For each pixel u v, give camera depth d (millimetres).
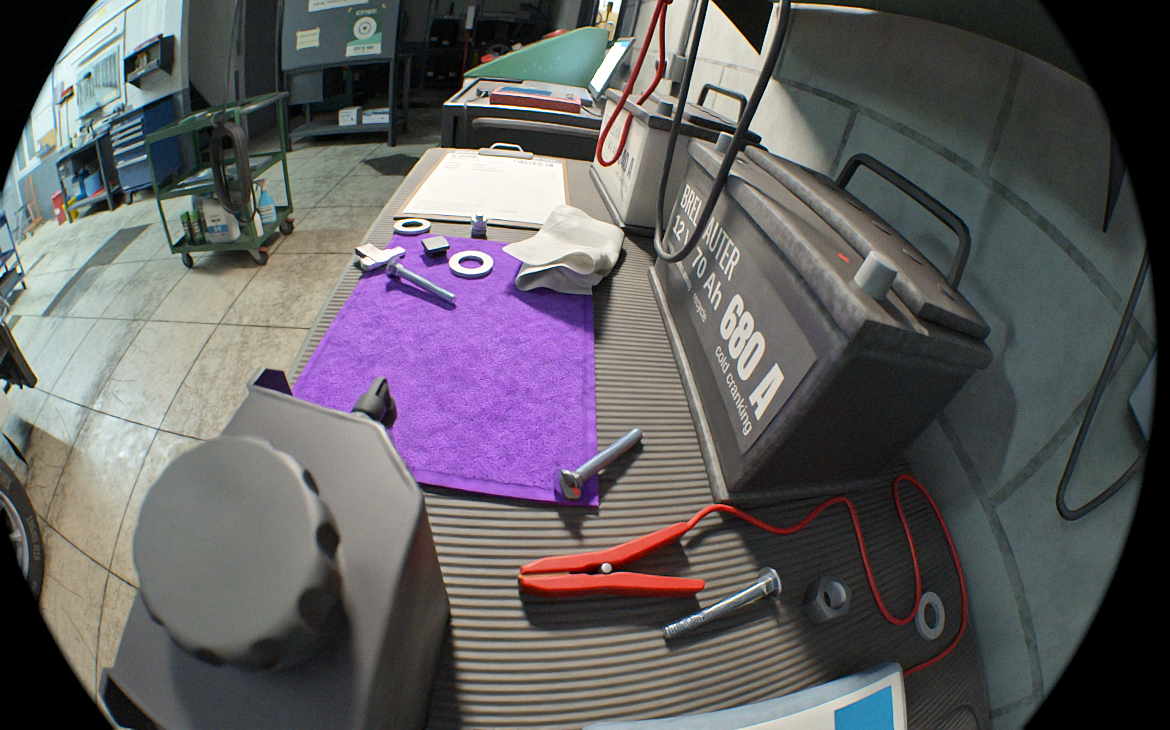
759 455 213
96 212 1961
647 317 386
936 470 277
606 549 200
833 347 160
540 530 219
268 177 2550
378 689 63
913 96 273
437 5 5271
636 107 443
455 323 327
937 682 129
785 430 195
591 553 196
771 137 576
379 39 2495
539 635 173
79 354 920
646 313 390
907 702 125
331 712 51
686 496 250
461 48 5923
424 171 585
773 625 185
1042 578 109
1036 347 168
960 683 120
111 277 1358
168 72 1660
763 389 215
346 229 2030
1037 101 109
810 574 212
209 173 1456
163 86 1756
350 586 77
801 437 200
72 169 1373
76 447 654
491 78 1147
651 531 228
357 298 329
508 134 790
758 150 315
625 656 169
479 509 221
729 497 240
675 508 242
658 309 399
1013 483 177
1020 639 102
